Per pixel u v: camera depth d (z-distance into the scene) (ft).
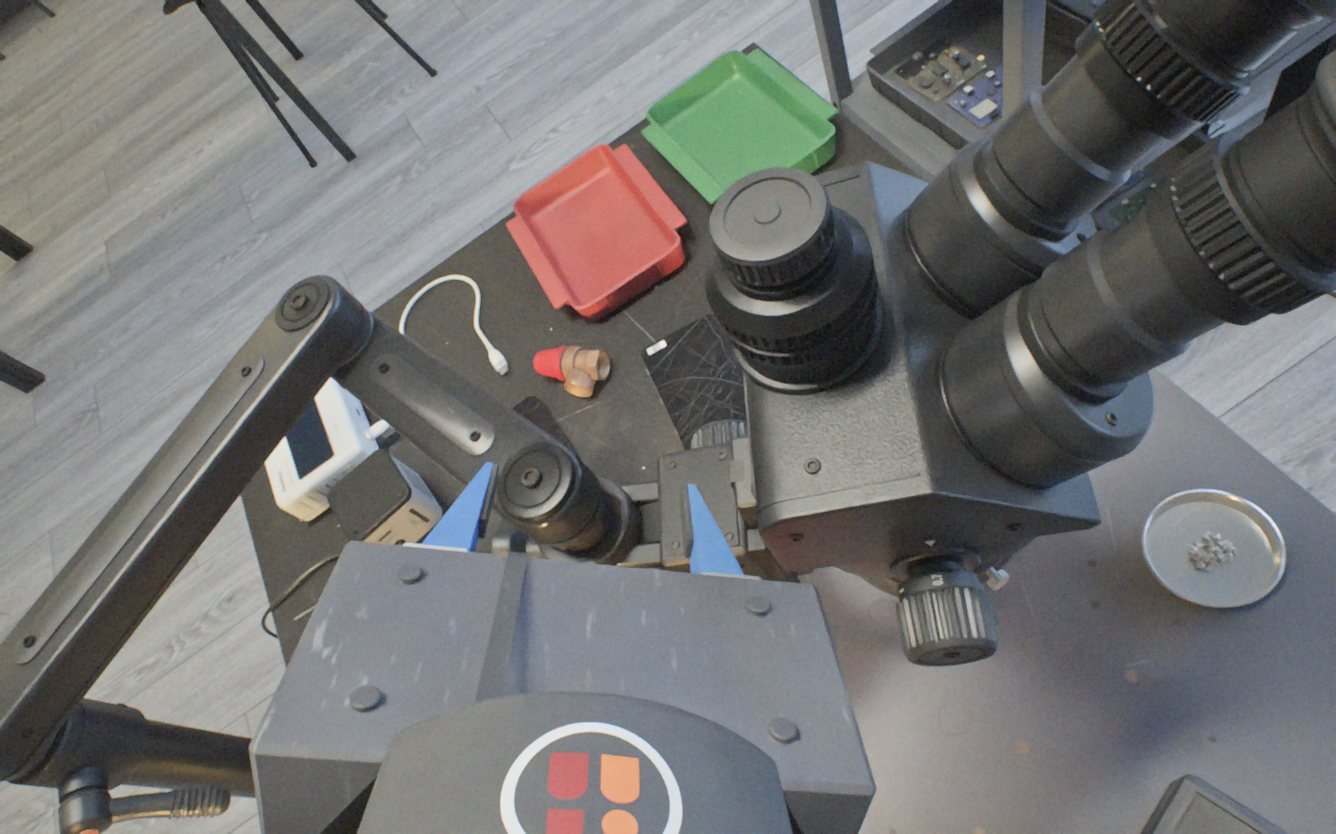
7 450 7.272
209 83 9.064
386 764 0.382
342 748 0.518
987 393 0.795
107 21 10.725
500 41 7.582
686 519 0.890
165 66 9.601
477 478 0.891
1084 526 0.877
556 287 2.437
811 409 0.877
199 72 9.257
